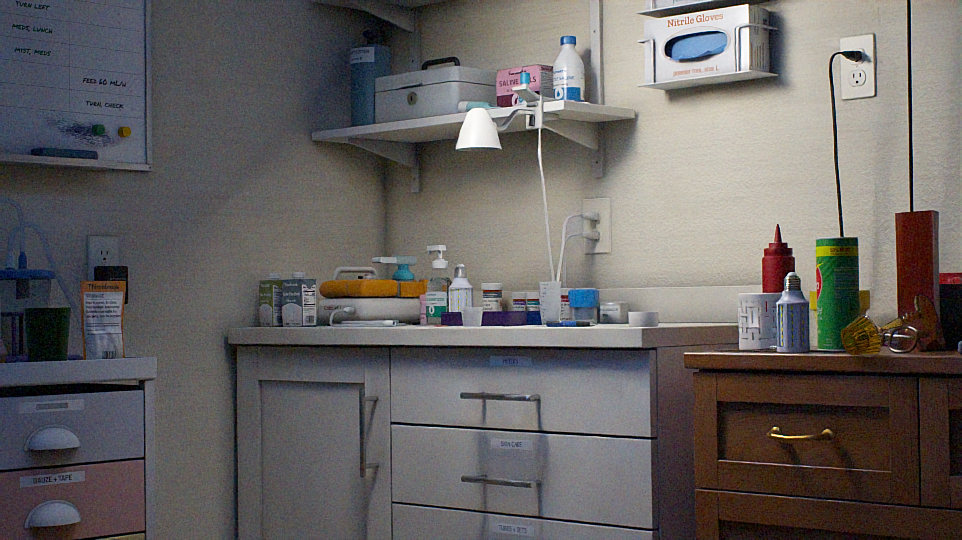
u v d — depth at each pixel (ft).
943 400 7.413
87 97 10.305
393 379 9.999
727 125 10.114
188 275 10.892
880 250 9.372
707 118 10.219
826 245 8.214
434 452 9.747
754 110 9.977
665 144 10.444
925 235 7.991
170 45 10.834
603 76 10.804
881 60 9.378
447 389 9.676
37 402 8.475
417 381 9.853
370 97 11.628
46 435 8.448
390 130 11.122
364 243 12.084
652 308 10.357
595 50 10.803
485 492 9.454
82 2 10.297
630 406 8.723
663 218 10.450
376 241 12.175
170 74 10.828
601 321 10.377
